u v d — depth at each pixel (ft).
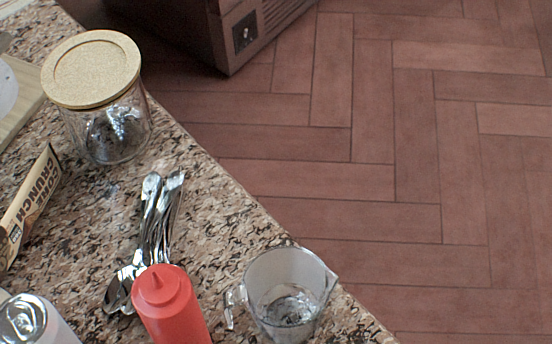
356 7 7.697
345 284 5.811
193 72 7.277
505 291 5.665
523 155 6.430
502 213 6.091
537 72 7.015
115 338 2.503
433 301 5.667
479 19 7.500
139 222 2.780
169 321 2.007
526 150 6.461
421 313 5.615
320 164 6.514
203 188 2.853
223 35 6.666
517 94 6.858
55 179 2.854
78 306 2.584
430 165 6.431
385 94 6.947
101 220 2.796
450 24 7.472
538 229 5.972
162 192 2.744
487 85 6.945
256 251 2.675
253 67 7.261
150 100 3.148
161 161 2.944
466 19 7.508
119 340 2.498
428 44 7.312
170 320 2.004
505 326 5.489
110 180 2.905
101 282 2.637
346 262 5.926
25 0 3.624
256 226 2.737
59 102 2.537
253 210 2.779
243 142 6.714
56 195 2.880
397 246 5.980
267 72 7.209
